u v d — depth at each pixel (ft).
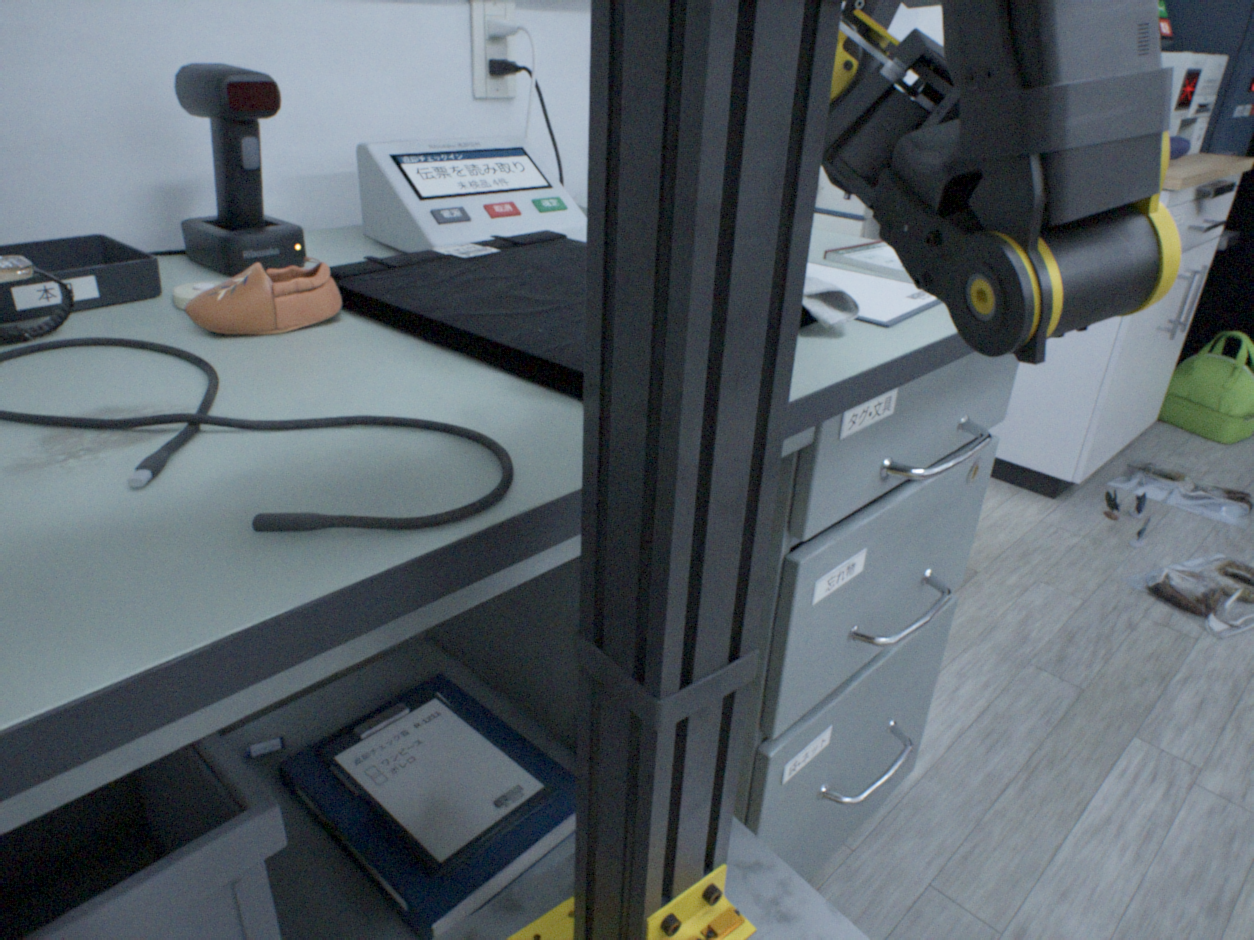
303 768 3.533
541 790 3.397
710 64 0.866
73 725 1.060
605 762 1.416
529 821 3.335
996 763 4.713
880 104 1.551
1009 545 6.800
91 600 1.231
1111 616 5.988
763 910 2.128
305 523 1.386
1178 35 7.622
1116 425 7.480
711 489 1.126
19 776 1.034
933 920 3.850
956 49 1.269
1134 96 1.158
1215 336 9.445
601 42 0.977
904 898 3.945
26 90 2.728
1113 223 1.267
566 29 4.078
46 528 1.399
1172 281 1.302
